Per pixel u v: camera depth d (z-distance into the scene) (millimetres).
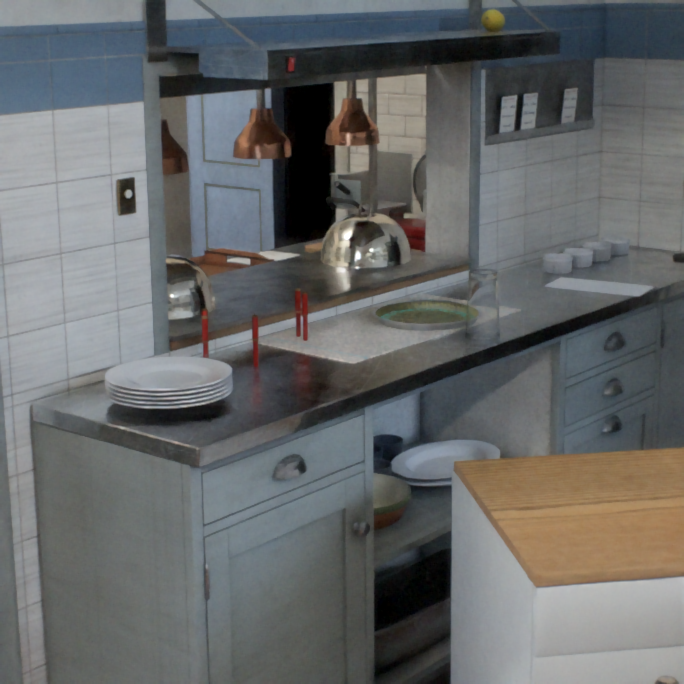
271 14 3466
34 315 3040
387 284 3943
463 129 4179
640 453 3052
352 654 3270
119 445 2899
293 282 3931
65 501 3044
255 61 3052
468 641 2960
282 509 3006
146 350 3304
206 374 3073
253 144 3802
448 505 3632
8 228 2955
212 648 2900
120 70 3124
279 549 3029
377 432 3993
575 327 3779
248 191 9059
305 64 3125
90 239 3127
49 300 3065
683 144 4561
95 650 3077
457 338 3563
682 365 4375
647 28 4563
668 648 2501
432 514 3572
